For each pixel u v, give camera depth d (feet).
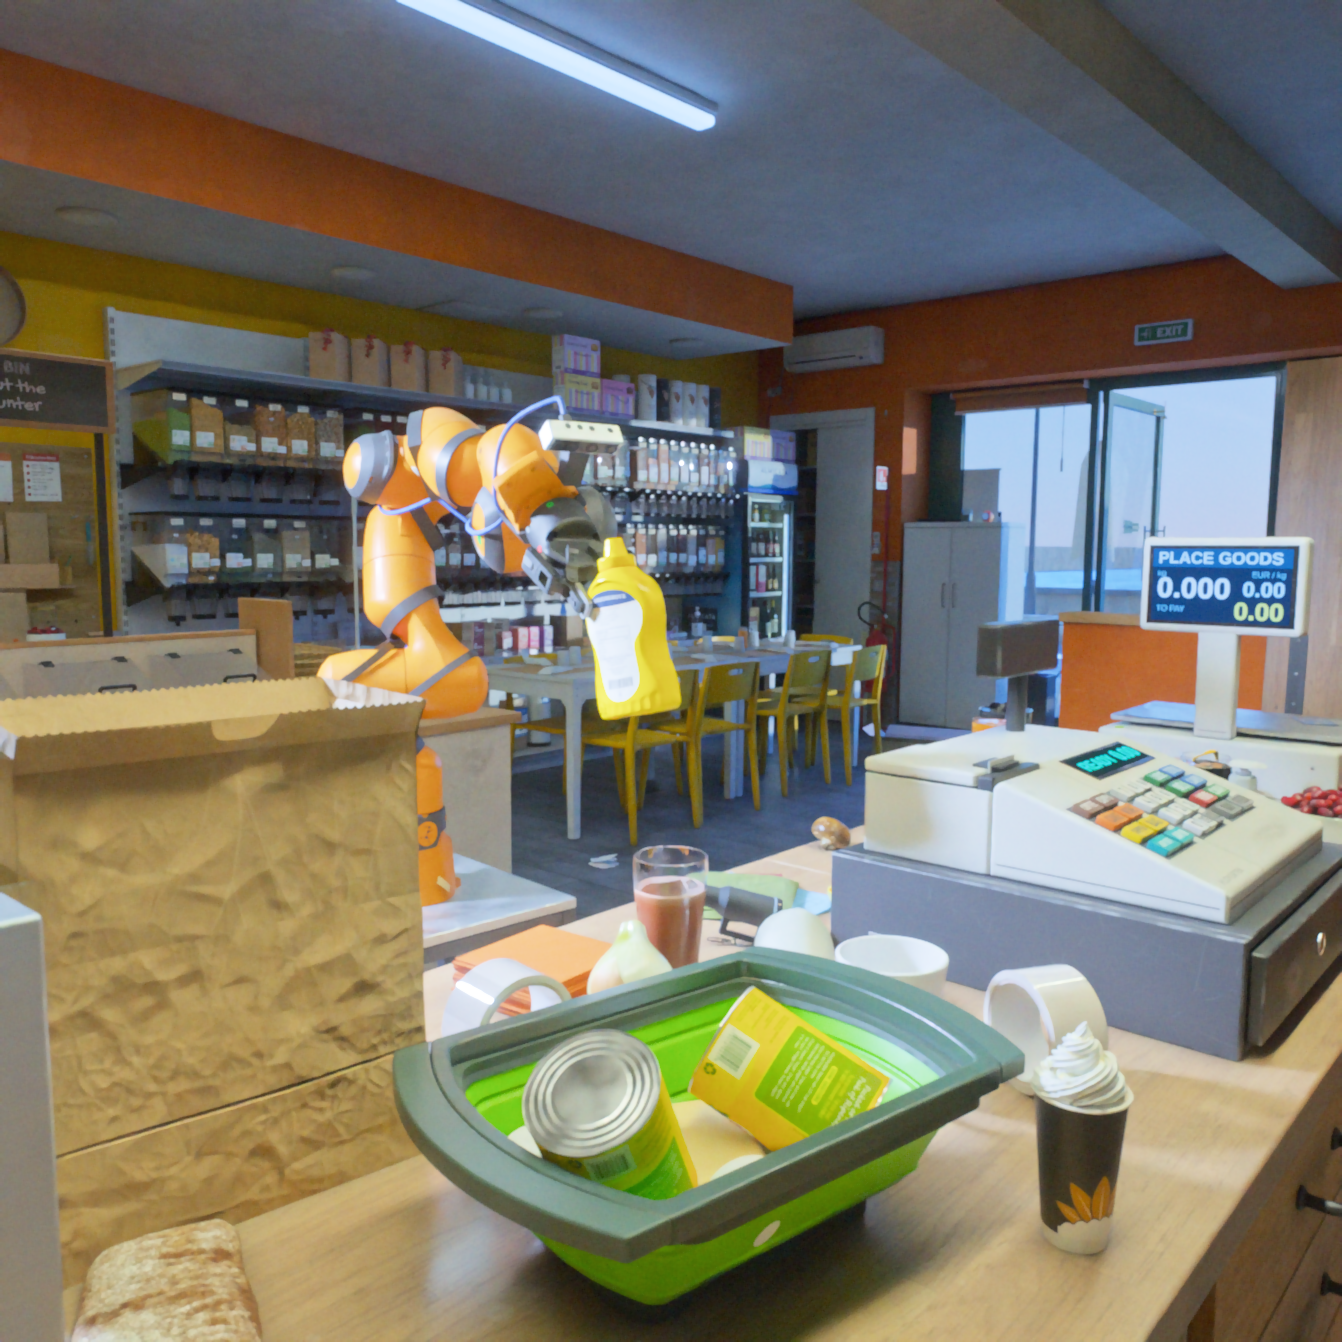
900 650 27.518
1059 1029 2.807
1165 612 6.181
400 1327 2.041
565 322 22.619
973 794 3.676
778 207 19.062
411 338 21.473
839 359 27.145
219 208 15.141
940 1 10.189
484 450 4.619
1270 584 5.828
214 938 2.265
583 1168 1.906
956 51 11.213
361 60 13.370
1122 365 23.412
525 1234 2.319
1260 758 5.928
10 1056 1.109
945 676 26.662
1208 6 11.909
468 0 11.609
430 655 5.649
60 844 2.064
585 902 14.139
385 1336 2.018
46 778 2.046
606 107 14.757
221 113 15.046
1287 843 3.719
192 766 2.211
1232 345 22.016
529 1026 2.470
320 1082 2.427
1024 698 4.532
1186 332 22.404
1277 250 18.595
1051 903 3.426
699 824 17.852
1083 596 25.618
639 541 24.317
